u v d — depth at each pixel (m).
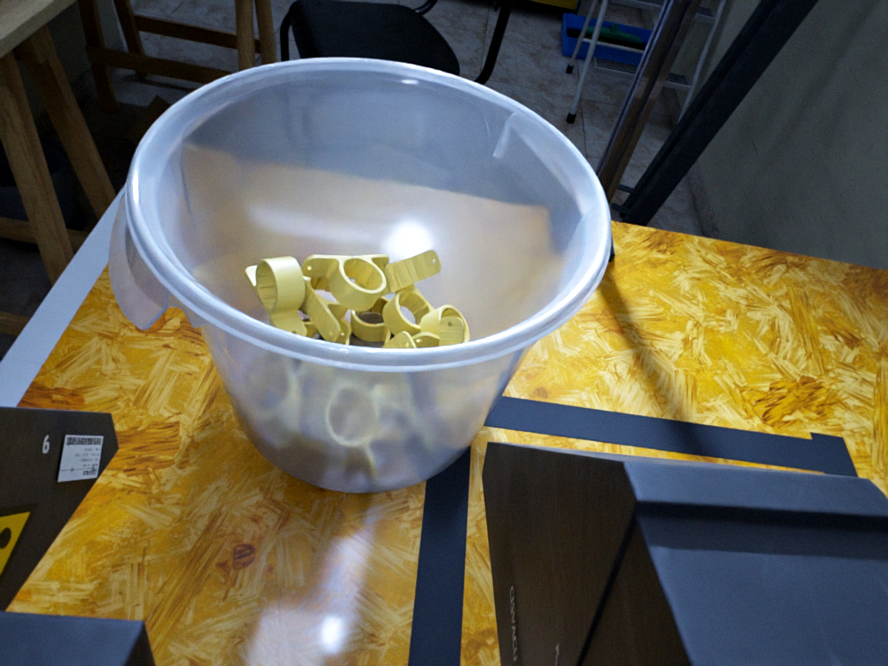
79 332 0.452
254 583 0.358
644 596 0.050
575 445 0.454
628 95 0.499
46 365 0.430
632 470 0.056
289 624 0.346
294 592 0.358
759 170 1.725
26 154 0.912
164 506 0.379
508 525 0.110
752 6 1.945
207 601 0.348
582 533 0.067
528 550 0.092
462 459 0.432
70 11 1.820
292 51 2.385
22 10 0.765
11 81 0.838
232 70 2.227
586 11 3.121
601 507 0.062
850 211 1.312
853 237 1.288
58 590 0.339
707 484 0.055
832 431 0.501
